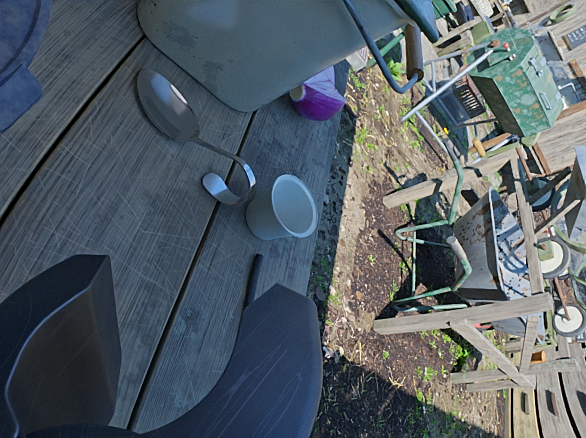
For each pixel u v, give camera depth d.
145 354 0.256
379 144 2.519
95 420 0.135
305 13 0.280
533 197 1.586
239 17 0.296
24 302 0.103
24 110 0.132
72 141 0.265
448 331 2.385
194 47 0.330
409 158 2.797
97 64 0.296
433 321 1.632
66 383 0.112
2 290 0.207
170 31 0.321
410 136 2.947
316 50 0.306
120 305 0.255
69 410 0.115
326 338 1.603
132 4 0.339
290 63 0.322
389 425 1.705
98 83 0.293
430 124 3.340
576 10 5.946
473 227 1.834
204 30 0.313
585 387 2.502
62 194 0.250
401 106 2.998
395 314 2.011
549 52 5.858
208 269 0.311
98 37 0.304
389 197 2.278
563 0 6.188
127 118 0.302
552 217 1.426
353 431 1.531
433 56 4.185
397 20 0.273
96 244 0.256
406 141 2.855
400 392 1.837
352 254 1.918
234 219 0.347
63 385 0.111
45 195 0.242
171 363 0.267
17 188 0.230
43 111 0.255
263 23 0.295
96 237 0.257
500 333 3.082
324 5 0.271
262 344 0.103
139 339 0.256
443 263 2.635
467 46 6.081
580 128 3.368
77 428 0.084
